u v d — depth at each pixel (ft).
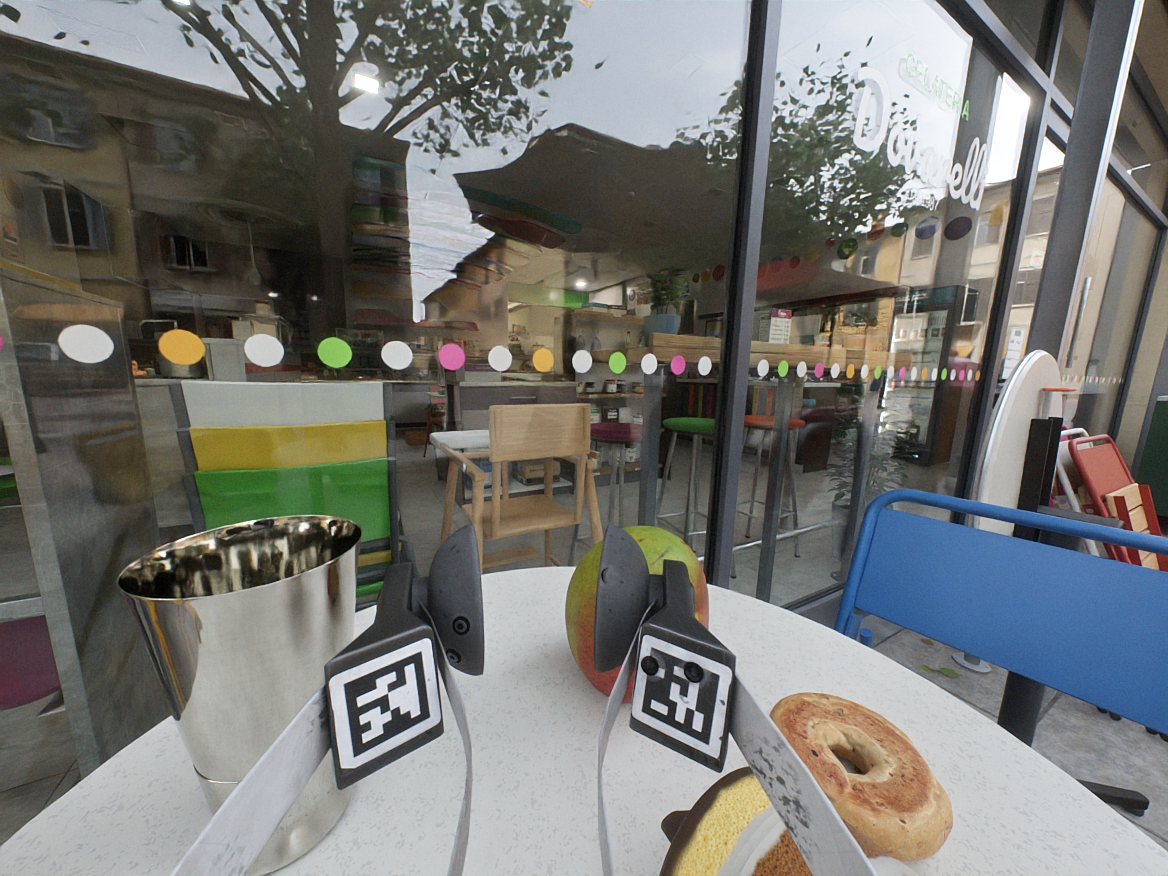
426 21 8.462
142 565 0.594
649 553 0.849
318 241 23.474
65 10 8.378
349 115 11.674
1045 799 0.768
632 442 5.115
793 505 7.154
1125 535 1.382
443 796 0.750
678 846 0.472
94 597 2.276
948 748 0.870
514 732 0.886
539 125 11.522
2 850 0.654
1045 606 1.482
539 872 0.640
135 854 0.652
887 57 9.536
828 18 8.532
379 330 30.195
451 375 10.041
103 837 0.675
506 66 9.314
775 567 6.889
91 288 17.427
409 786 0.767
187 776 0.777
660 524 8.746
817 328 7.619
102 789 0.750
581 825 0.707
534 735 0.880
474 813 0.723
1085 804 0.760
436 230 20.421
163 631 0.508
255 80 10.320
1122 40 5.051
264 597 0.530
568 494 10.750
